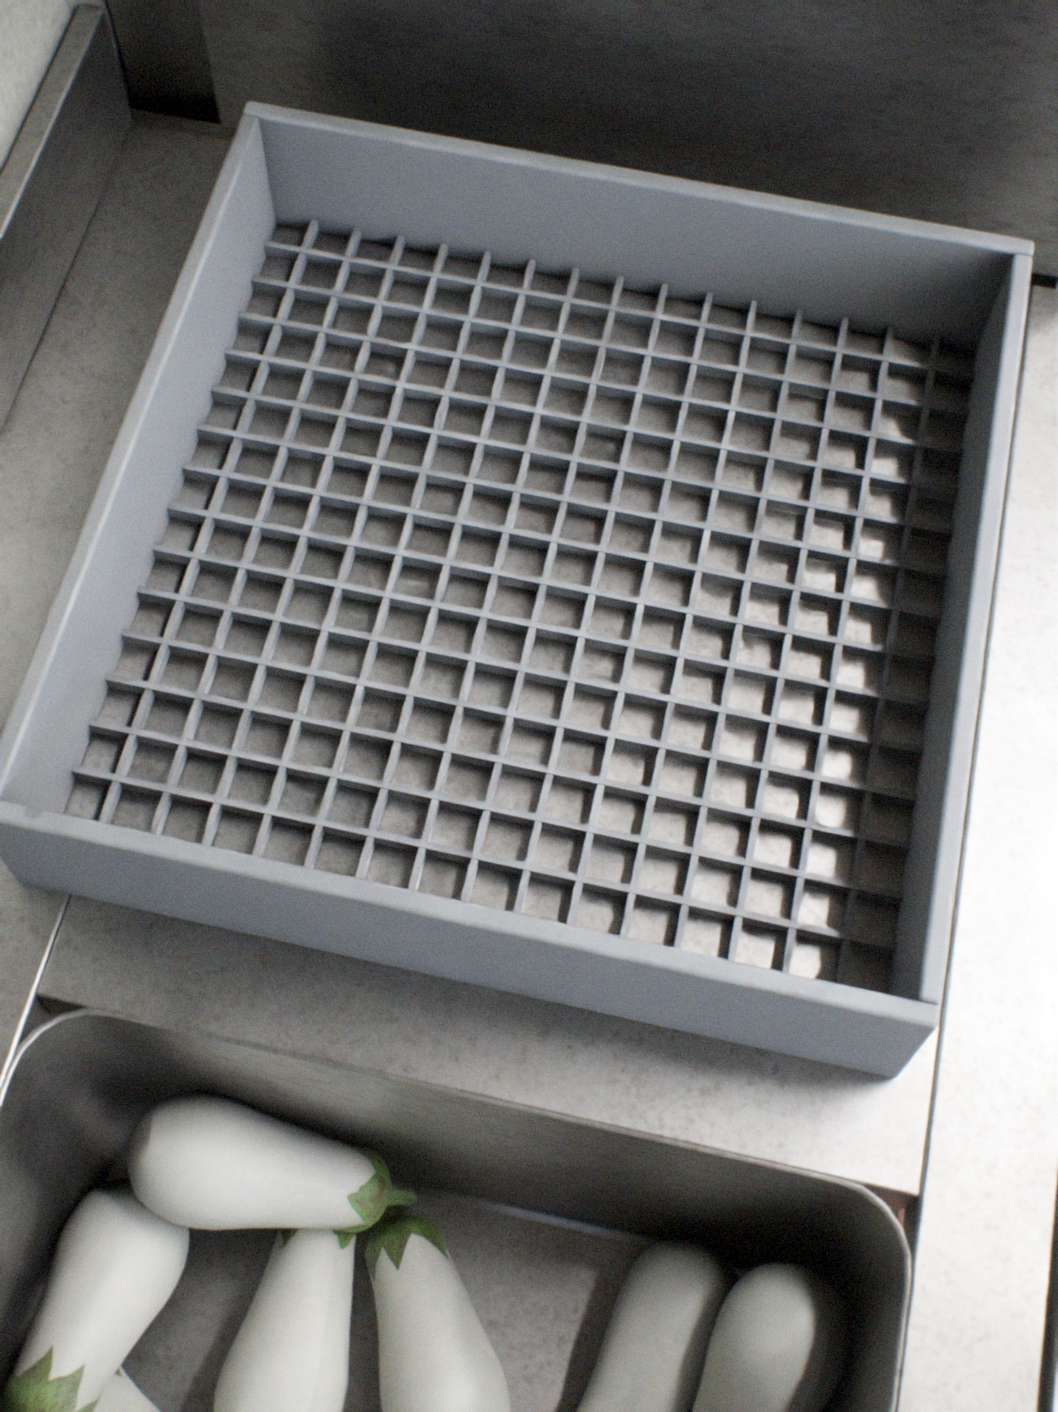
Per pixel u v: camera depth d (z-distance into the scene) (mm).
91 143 1162
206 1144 1004
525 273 1155
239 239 1108
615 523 1087
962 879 987
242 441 1100
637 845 985
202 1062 992
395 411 1106
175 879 910
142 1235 1028
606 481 1101
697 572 1057
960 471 1092
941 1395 869
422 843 979
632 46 1076
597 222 1114
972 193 1119
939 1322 884
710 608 1062
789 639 1037
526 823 993
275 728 1025
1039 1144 923
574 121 1142
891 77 1052
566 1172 1021
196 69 1219
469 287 1154
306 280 1168
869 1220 932
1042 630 1056
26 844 915
